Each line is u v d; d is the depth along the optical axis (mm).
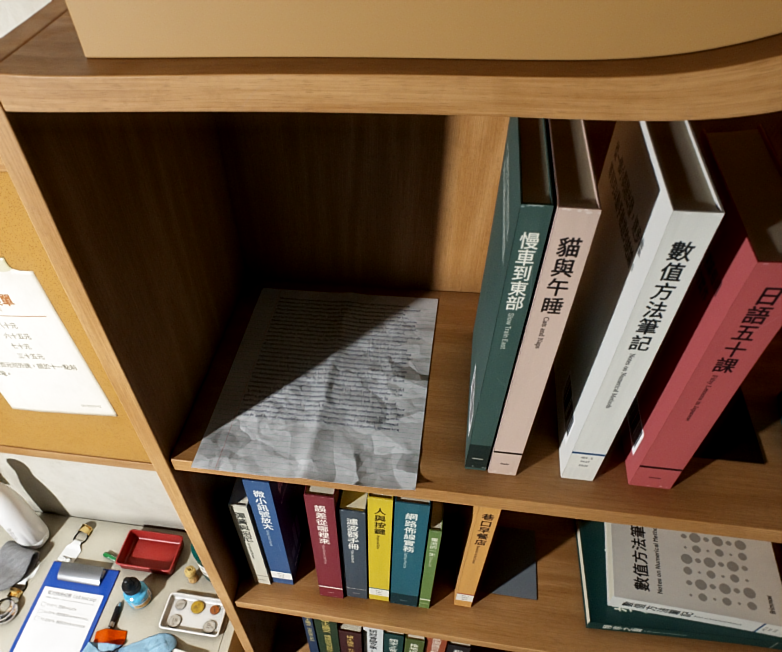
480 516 634
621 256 421
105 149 417
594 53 265
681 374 435
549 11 256
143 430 538
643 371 422
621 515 510
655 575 776
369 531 685
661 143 380
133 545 1348
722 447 540
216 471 577
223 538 768
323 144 598
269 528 732
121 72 296
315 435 579
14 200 713
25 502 1282
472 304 688
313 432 582
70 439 1120
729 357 398
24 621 1251
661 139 383
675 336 453
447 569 853
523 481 533
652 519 506
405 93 276
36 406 1049
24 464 1256
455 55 276
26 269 799
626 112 264
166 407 559
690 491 516
